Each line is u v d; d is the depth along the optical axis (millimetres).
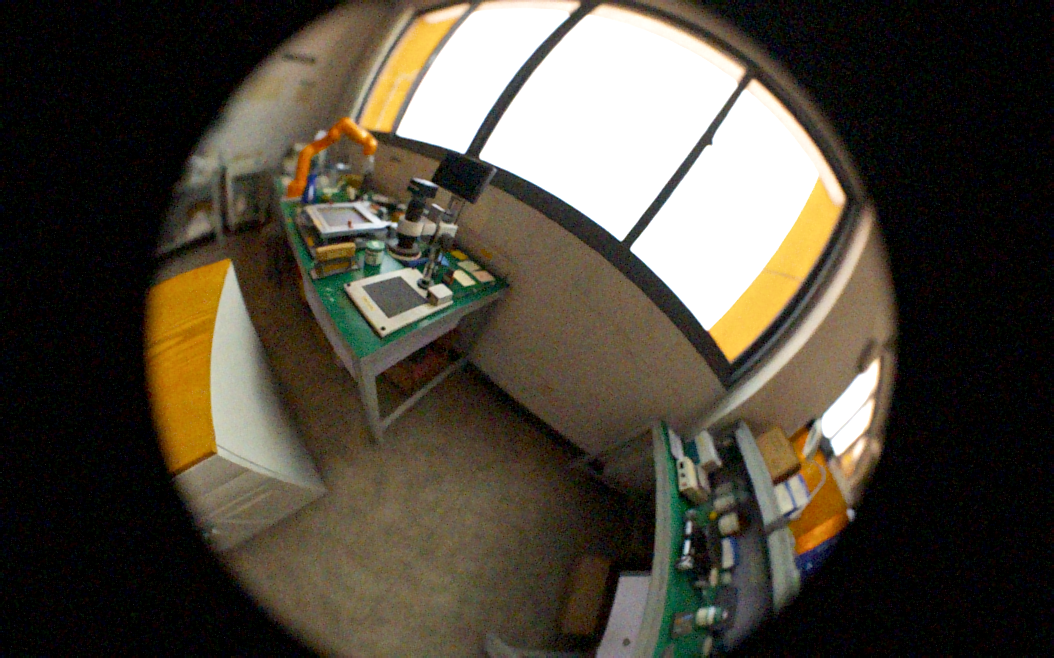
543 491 1035
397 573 373
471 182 379
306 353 776
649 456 970
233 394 140
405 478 730
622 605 208
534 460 1177
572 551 772
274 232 585
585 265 820
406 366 867
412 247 439
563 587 566
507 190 800
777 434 388
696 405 824
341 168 1105
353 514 468
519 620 358
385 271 572
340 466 577
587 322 924
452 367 1175
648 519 967
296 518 278
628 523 1049
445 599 362
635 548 556
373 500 569
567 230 784
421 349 1129
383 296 478
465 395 1275
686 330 731
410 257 417
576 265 836
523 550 702
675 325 746
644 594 204
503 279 949
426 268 562
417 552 498
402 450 820
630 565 624
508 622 338
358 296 427
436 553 531
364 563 332
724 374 699
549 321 1004
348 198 662
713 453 559
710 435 736
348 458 627
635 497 1112
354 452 665
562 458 1289
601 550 819
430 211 422
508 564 614
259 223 815
